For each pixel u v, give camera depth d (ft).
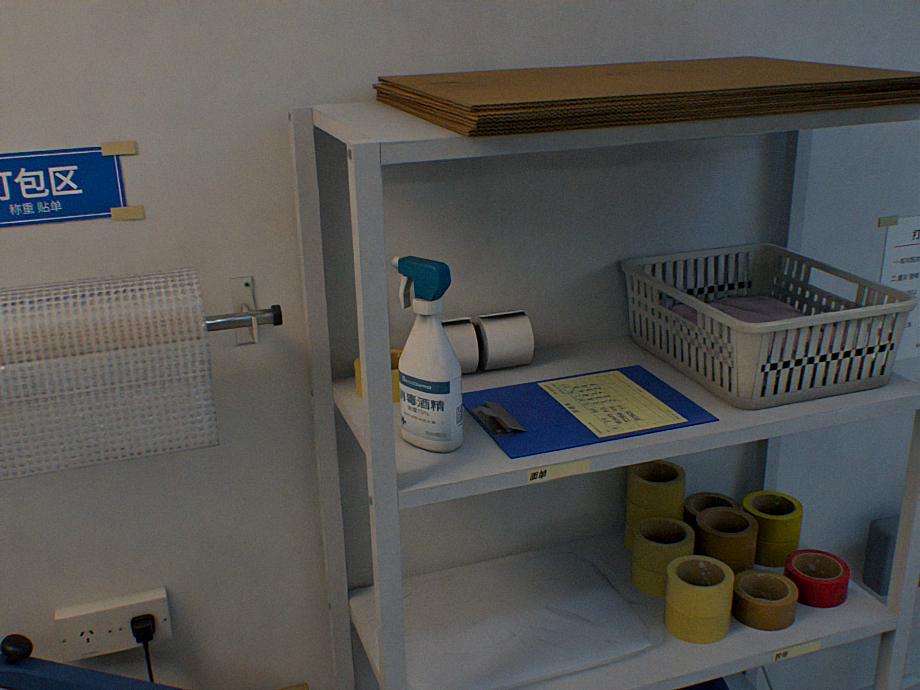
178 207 4.666
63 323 4.102
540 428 4.483
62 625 5.046
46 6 4.212
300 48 4.613
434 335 4.154
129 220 4.611
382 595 4.111
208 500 5.208
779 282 5.650
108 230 4.595
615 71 4.586
